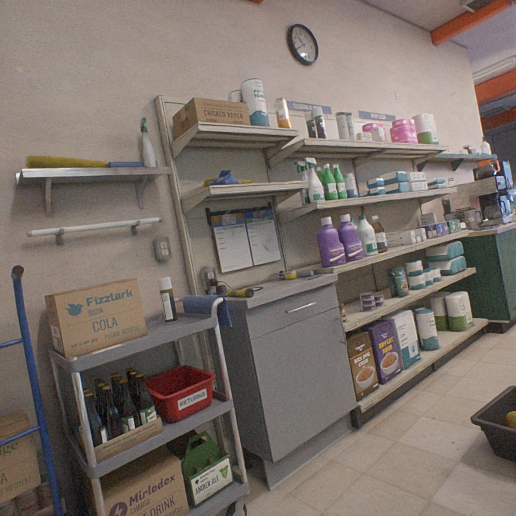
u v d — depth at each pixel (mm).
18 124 1564
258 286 2054
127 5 1928
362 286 2773
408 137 2808
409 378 2327
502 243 3163
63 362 1243
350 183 2325
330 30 2982
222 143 1978
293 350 1781
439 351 2592
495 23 4195
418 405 2202
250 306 1617
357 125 2964
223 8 2323
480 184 3495
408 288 2754
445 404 2157
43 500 1238
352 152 2645
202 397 1500
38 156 1597
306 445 1850
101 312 1402
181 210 1914
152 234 1873
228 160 2144
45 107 1635
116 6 1890
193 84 2124
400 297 2487
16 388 1460
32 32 1637
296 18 2742
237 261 2077
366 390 2121
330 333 1951
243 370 1713
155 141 1940
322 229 2118
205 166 2043
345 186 2344
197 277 1937
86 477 1417
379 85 3341
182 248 1952
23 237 1530
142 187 1796
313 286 1870
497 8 3624
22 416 1330
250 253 2140
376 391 2156
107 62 1829
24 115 1582
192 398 1470
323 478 1706
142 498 1326
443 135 4021
